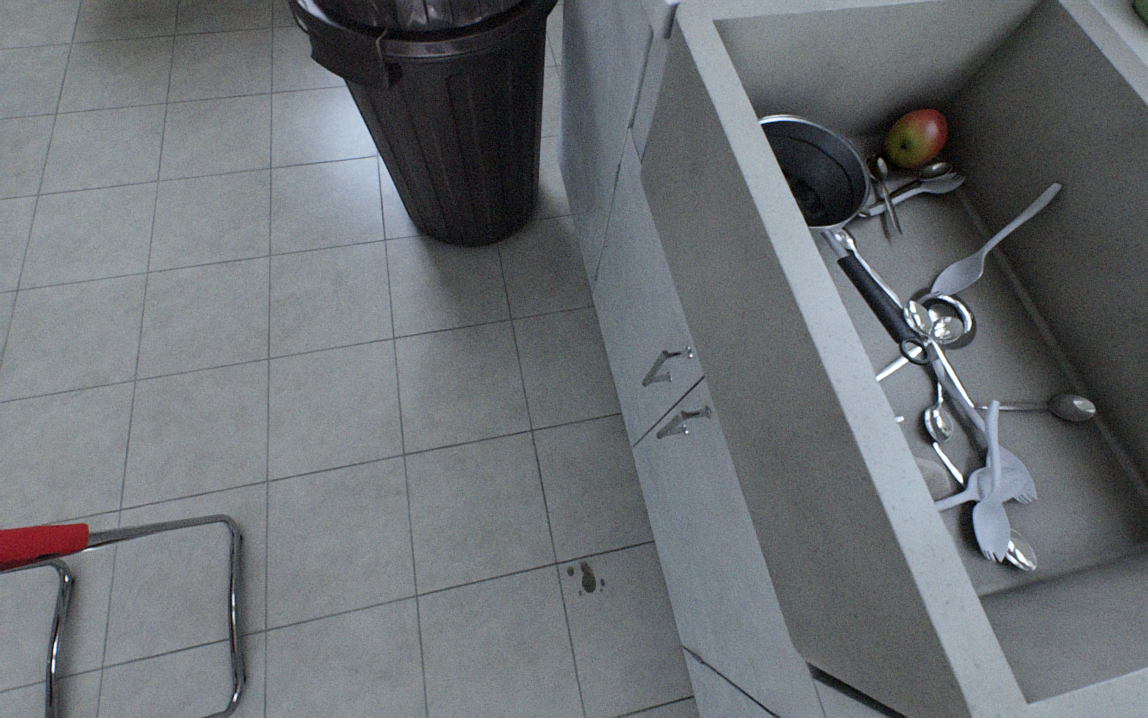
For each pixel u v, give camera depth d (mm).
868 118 624
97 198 1389
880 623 320
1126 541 475
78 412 1166
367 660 1016
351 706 985
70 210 1369
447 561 1094
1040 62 521
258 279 1324
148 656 996
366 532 1106
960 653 268
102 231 1351
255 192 1427
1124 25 493
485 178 1135
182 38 1638
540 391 1254
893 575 299
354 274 1347
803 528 395
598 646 1049
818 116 601
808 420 359
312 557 1081
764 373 412
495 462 1181
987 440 487
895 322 446
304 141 1507
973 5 500
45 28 1618
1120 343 494
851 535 333
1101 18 489
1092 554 469
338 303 1312
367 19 767
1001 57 557
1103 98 475
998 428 511
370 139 1525
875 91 583
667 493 829
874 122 633
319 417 1196
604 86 775
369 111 985
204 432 1167
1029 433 511
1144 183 457
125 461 1133
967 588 281
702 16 454
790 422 385
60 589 1009
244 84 1579
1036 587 437
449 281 1356
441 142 1002
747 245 400
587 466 1190
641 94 622
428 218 1299
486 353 1284
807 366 348
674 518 814
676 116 494
